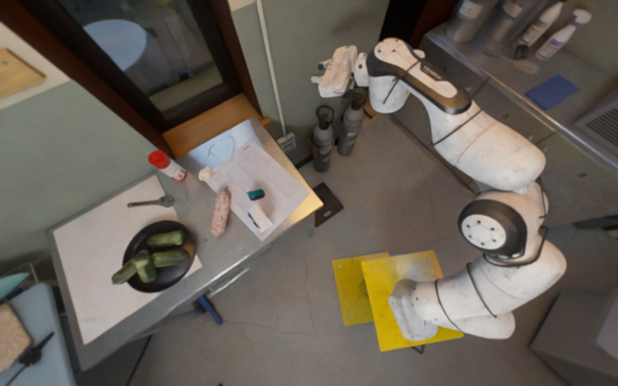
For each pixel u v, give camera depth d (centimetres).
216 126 118.7
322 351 149.8
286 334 153.6
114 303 82.6
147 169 100.6
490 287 47.0
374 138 212.2
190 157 105.6
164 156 86.3
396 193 191.3
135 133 84.1
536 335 152.1
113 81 86.8
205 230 92.6
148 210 95.8
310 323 156.0
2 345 75.5
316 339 152.4
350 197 190.3
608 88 129.2
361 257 170.9
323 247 175.1
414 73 45.5
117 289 84.3
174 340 152.9
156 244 86.1
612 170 110.2
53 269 114.4
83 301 82.9
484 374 144.4
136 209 96.0
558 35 126.9
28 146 67.3
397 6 164.8
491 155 40.2
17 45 51.1
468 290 51.6
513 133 40.2
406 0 165.6
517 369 145.2
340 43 111.1
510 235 37.4
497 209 38.7
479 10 126.7
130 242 87.6
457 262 170.1
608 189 114.2
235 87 122.0
